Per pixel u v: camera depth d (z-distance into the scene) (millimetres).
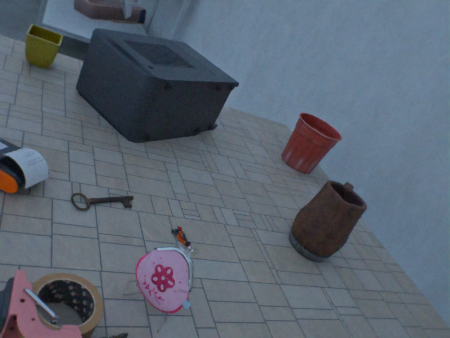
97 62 1071
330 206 919
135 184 917
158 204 896
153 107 1018
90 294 569
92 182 855
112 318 617
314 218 942
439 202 1301
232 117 1528
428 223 1320
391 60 1561
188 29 3382
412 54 1486
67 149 909
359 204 965
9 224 673
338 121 1741
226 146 1297
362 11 1736
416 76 1455
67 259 668
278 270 897
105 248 724
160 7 4133
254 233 971
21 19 3478
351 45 1756
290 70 2093
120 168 941
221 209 991
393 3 1602
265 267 885
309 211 959
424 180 1358
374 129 1571
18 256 631
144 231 805
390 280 1079
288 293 849
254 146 1399
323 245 945
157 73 991
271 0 2368
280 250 963
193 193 993
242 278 822
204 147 1222
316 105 1878
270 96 2204
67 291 582
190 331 662
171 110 1081
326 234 932
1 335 506
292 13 2167
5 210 692
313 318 821
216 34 2911
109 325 605
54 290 573
